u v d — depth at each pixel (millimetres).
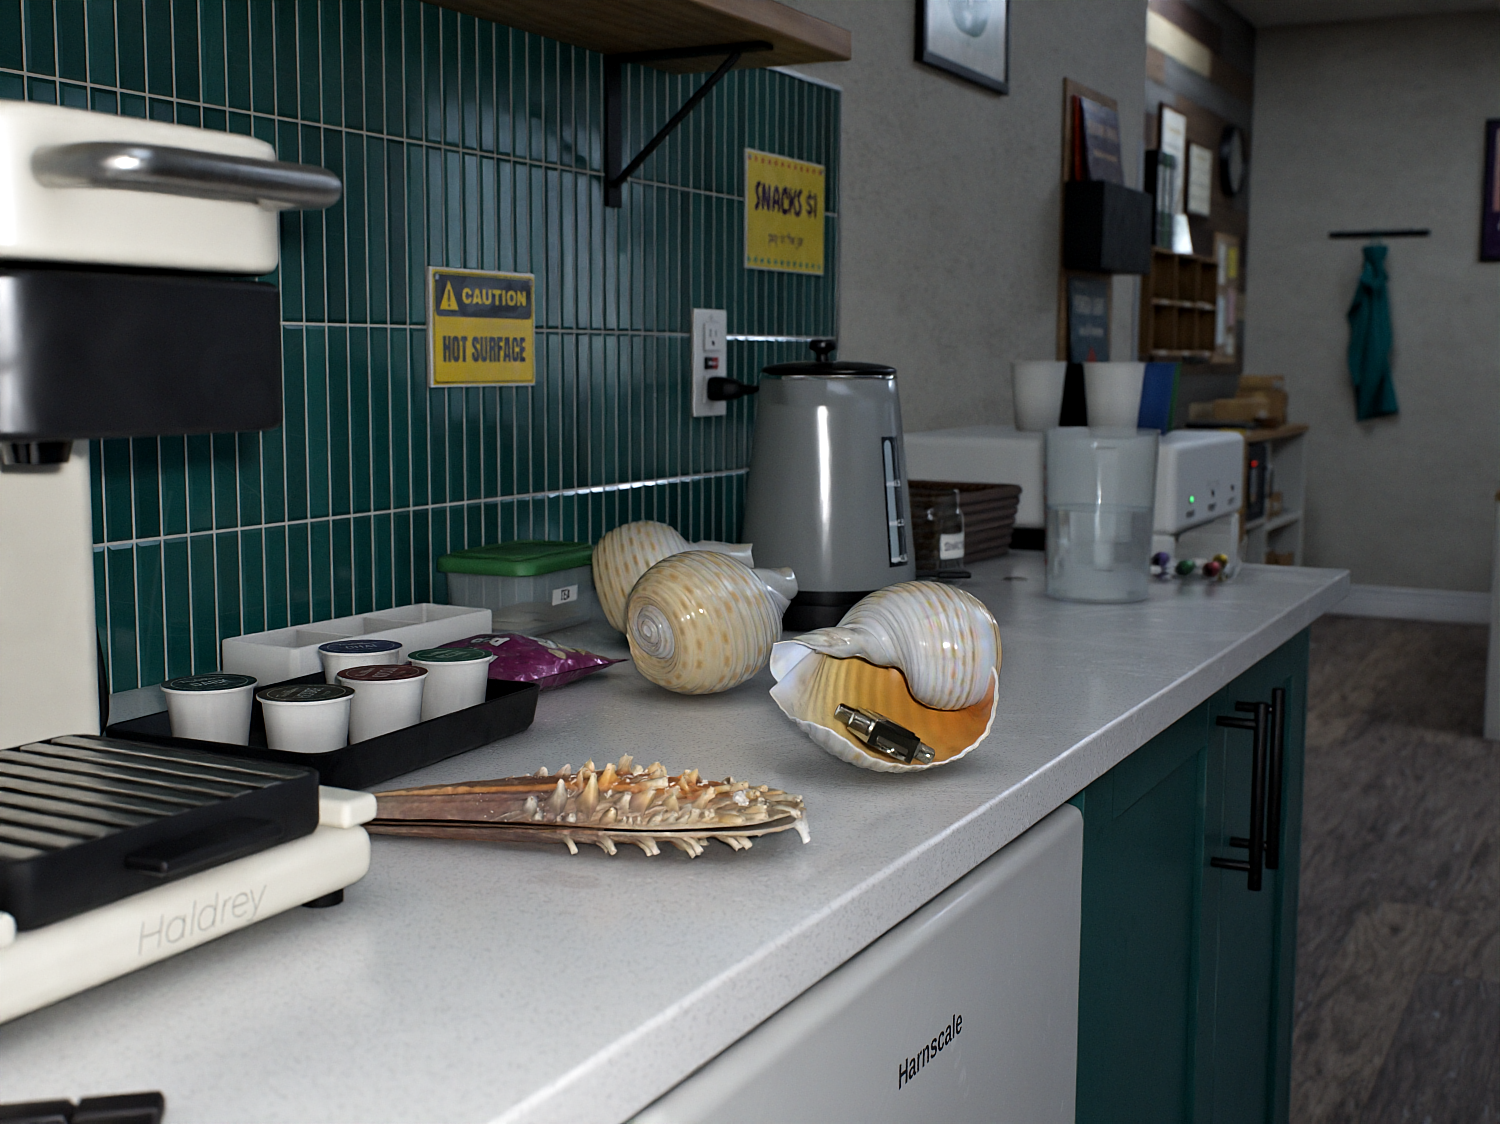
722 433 1901
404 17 1394
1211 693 1325
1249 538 6878
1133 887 1339
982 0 2487
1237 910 1695
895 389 1482
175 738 904
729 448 1917
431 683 1018
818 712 978
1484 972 3239
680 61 1684
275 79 1271
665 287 1776
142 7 1158
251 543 1275
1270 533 7606
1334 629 7342
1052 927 1092
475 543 1516
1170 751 1386
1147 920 1384
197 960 653
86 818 631
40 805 643
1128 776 1278
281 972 641
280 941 675
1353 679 6197
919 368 2389
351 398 1364
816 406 1442
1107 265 2891
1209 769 1514
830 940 723
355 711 961
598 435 1681
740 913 712
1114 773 1244
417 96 1412
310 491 1329
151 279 609
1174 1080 1500
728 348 1902
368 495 1387
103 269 698
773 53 1637
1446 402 7469
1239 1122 1766
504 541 1554
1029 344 2792
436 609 1376
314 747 901
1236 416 7001
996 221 2624
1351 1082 2742
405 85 1400
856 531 1446
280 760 876
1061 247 2895
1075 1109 1206
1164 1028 1456
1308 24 7577
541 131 1568
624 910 715
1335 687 6048
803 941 699
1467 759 4966
